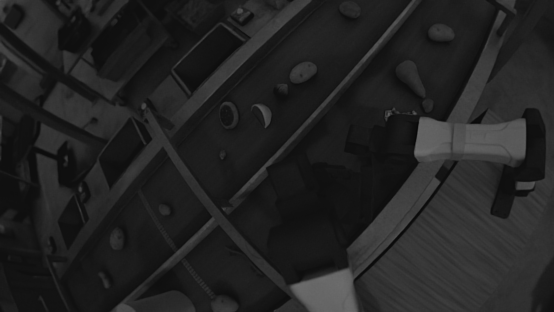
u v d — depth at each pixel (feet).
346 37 2.741
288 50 2.802
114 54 5.466
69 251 1.848
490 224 1.580
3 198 3.852
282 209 0.895
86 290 1.685
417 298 1.439
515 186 1.320
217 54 3.211
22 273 1.013
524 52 4.862
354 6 2.715
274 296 1.661
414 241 1.716
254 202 2.115
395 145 1.211
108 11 4.880
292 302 1.496
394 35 2.643
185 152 2.463
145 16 7.543
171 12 7.414
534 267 2.523
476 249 1.511
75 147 6.211
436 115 2.158
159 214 2.176
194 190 1.680
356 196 1.165
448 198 1.816
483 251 1.477
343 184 1.204
